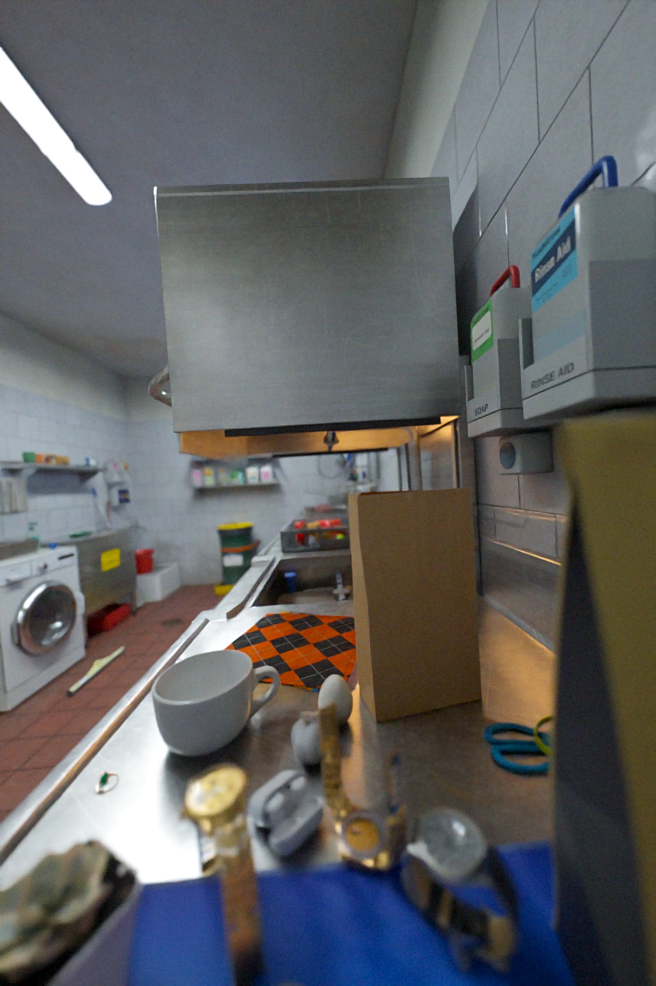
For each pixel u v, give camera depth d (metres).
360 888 0.244
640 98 0.374
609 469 0.165
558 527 0.553
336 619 0.720
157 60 1.144
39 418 2.904
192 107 1.291
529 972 0.198
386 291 0.761
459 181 0.831
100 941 0.177
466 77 0.762
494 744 0.365
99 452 3.649
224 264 0.747
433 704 0.426
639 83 0.374
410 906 0.232
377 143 1.474
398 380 0.768
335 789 0.303
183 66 1.165
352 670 0.524
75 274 2.207
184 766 0.364
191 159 1.493
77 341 3.147
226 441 1.121
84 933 0.179
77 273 2.199
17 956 0.163
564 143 0.487
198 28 1.072
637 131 0.379
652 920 0.135
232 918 0.195
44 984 0.160
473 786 0.319
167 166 1.518
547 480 0.573
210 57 1.145
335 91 1.268
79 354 3.433
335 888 0.245
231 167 1.542
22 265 2.092
